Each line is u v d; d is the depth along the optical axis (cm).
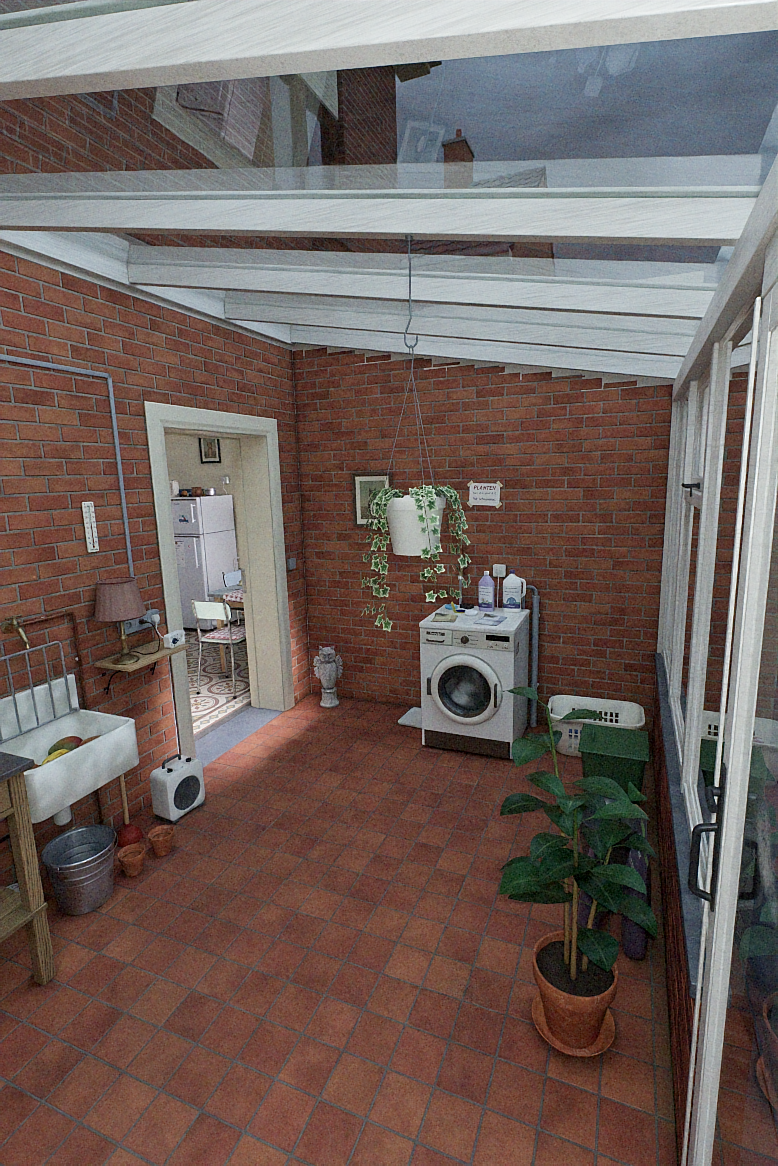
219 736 399.2
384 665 443.9
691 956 138.4
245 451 409.4
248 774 346.9
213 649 604.1
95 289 270.3
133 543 298.0
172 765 305.2
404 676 439.0
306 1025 187.2
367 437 414.6
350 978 204.2
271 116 387.7
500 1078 169.2
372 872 258.4
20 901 204.4
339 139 482.1
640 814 157.4
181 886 252.7
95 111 265.2
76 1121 160.9
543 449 369.7
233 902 242.3
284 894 246.2
